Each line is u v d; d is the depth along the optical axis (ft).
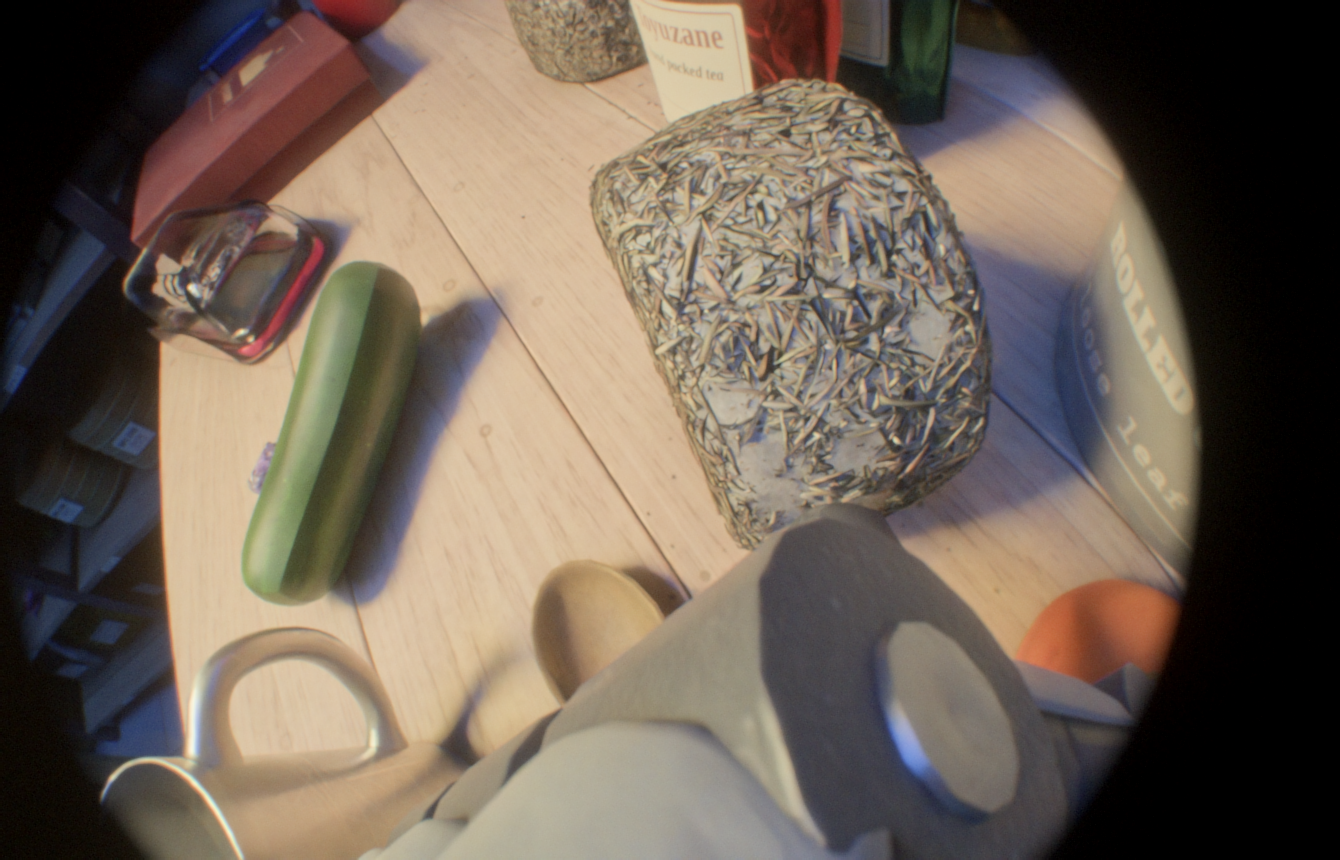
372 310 0.679
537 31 0.898
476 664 0.603
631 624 0.547
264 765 0.372
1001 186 0.599
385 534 0.723
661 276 0.277
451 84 1.190
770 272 0.258
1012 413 0.503
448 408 0.772
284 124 1.175
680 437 0.624
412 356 0.744
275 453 0.665
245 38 1.954
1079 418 0.447
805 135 0.277
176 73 2.403
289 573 0.611
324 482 0.649
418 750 0.535
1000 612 0.443
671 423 0.635
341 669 0.482
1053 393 0.494
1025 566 0.449
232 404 0.985
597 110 0.936
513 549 0.644
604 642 0.555
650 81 0.919
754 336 0.267
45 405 3.287
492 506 0.679
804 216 0.256
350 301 0.672
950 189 0.623
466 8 1.378
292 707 0.668
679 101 0.627
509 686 0.579
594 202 0.350
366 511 0.751
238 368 1.027
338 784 0.393
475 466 0.713
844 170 0.260
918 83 0.619
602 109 0.932
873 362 0.268
